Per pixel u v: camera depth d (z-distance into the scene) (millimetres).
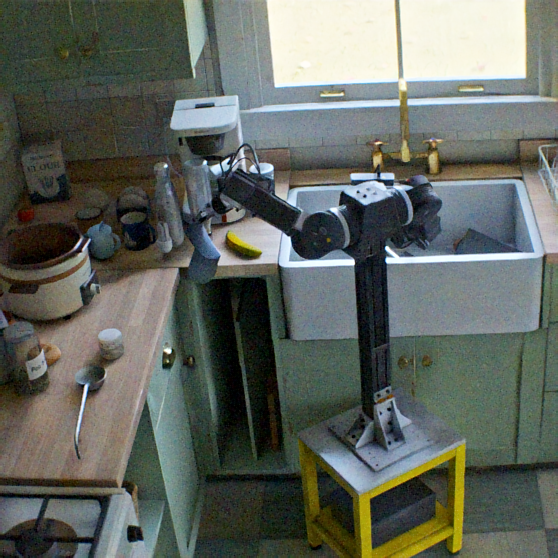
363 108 3401
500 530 3255
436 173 3427
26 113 3516
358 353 3182
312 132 3477
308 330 3123
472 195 3392
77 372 2571
